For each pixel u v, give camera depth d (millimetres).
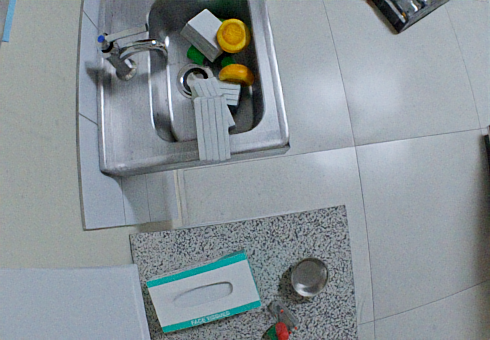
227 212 1499
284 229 721
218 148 570
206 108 553
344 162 1524
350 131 1541
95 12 620
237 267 653
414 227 1484
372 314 1435
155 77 707
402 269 1461
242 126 779
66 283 243
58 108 468
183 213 1401
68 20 506
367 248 1475
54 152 445
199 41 729
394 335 1419
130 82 667
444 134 1539
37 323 238
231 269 653
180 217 1372
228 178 1517
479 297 1430
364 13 1619
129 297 242
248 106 785
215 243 718
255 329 694
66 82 500
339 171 1519
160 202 1045
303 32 1603
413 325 1423
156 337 691
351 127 1544
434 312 1429
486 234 1473
